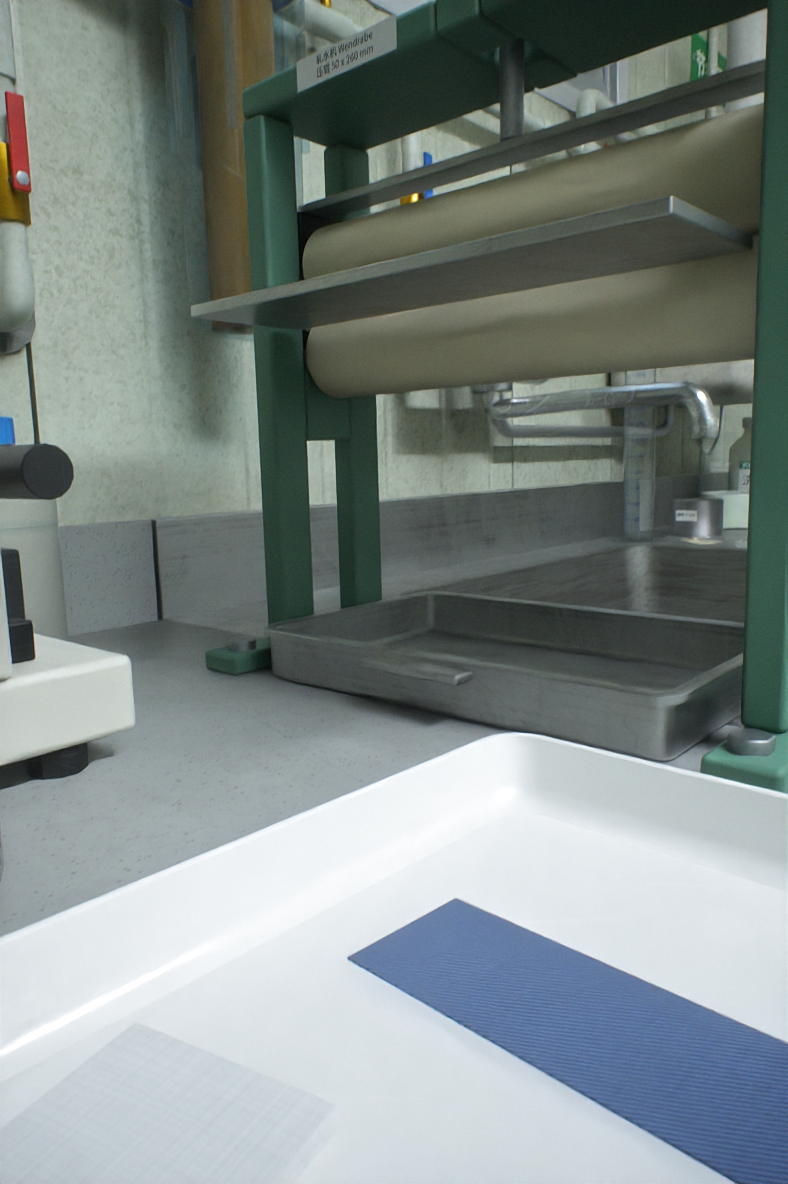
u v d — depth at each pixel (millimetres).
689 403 782
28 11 606
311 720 410
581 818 283
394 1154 151
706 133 345
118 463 688
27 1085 170
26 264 578
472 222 419
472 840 272
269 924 223
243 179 642
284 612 523
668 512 1387
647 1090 160
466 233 422
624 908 229
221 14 624
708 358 369
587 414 1238
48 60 619
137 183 680
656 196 359
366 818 256
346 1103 163
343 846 249
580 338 392
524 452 1124
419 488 970
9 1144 148
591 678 460
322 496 859
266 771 345
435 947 208
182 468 733
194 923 212
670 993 189
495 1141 153
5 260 572
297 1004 193
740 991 193
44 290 631
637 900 233
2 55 555
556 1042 174
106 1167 142
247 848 226
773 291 314
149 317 698
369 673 438
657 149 358
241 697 454
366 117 489
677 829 264
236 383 768
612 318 378
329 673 458
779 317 314
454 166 439
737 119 338
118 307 676
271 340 498
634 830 271
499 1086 166
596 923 222
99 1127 150
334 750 367
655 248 323
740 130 335
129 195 675
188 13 701
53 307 637
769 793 247
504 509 1037
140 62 673
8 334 610
